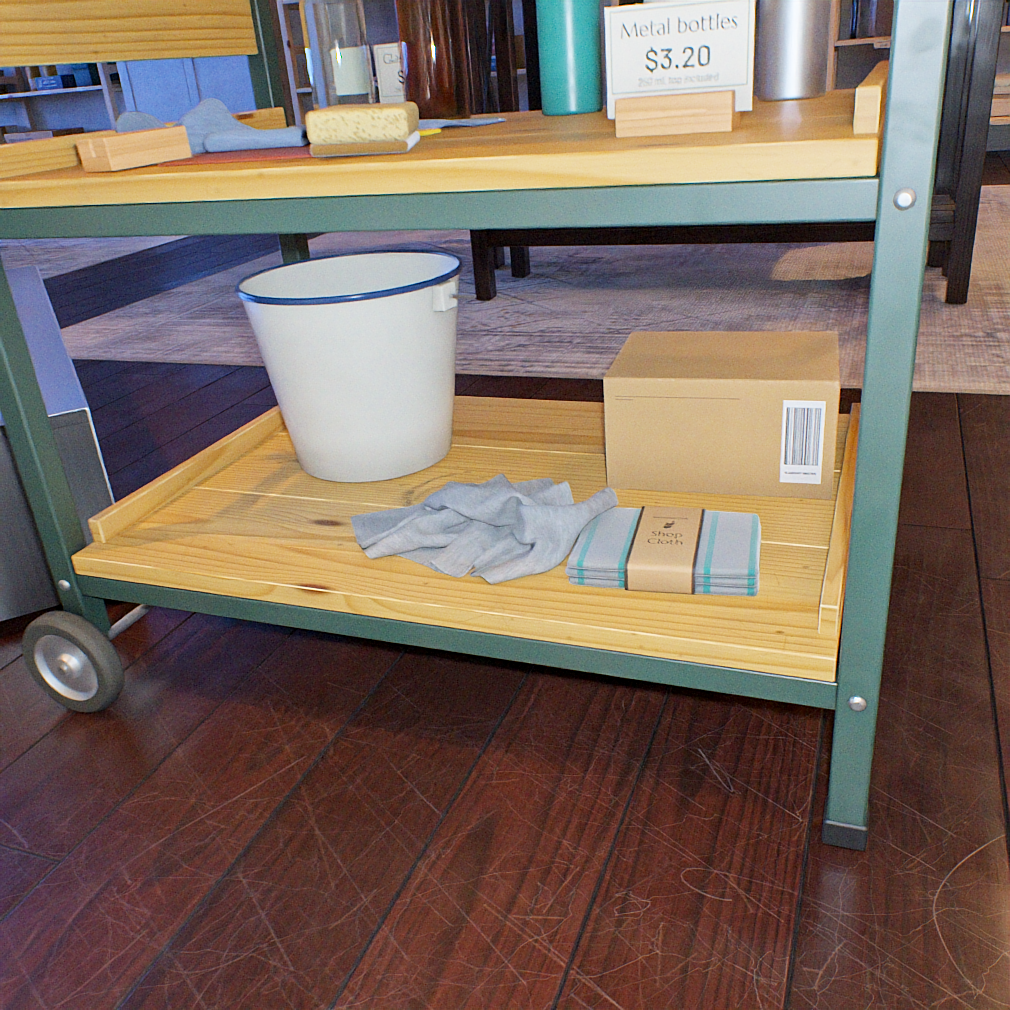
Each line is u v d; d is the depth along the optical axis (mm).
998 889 608
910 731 751
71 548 820
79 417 962
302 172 585
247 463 982
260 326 858
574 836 679
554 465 911
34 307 1449
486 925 616
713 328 1828
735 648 617
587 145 555
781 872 635
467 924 617
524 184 538
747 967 572
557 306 2090
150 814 736
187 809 737
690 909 614
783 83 768
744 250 2472
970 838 648
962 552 995
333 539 805
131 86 4874
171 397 1725
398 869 665
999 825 656
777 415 779
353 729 810
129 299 2573
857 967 566
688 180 506
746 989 559
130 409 1680
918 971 560
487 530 770
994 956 565
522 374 1670
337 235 3261
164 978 599
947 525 1051
